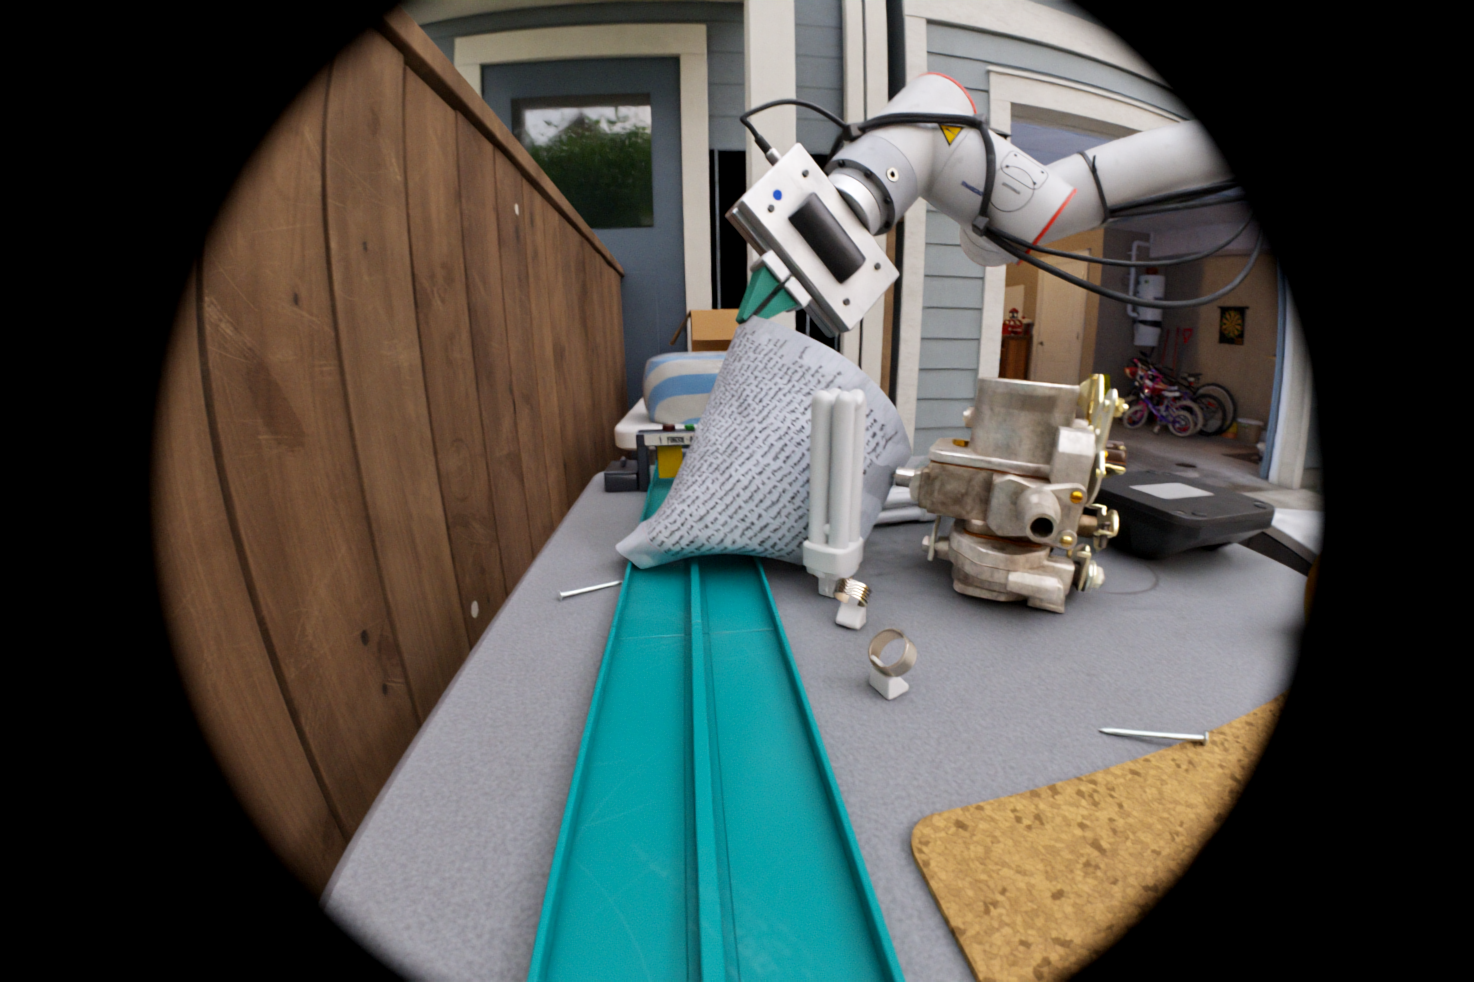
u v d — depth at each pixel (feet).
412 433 1.704
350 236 1.324
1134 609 0.980
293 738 1.036
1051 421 0.920
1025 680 0.788
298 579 1.119
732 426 1.196
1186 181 1.363
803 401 1.138
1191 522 1.043
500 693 0.781
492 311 2.474
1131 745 0.628
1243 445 15.479
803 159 1.281
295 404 1.128
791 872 0.484
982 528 1.025
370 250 1.430
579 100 7.026
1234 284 1.244
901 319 8.366
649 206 7.535
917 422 8.881
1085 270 20.257
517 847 0.519
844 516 0.998
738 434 1.173
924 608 1.028
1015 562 0.942
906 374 8.596
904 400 8.712
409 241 1.682
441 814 0.554
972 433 1.045
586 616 1.018
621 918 0.436
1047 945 0.383
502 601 2.494
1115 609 0.985
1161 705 0.697
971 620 0.976
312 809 1.051
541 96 6.954
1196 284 18.154
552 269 3.647
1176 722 0.657
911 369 8.581
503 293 2.642
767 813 0.556
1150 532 1.145
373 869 0.470
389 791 0.579
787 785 0.595
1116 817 0.511
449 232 1.975
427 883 0.465
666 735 0.680
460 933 0.417
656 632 0.933
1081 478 0.847
